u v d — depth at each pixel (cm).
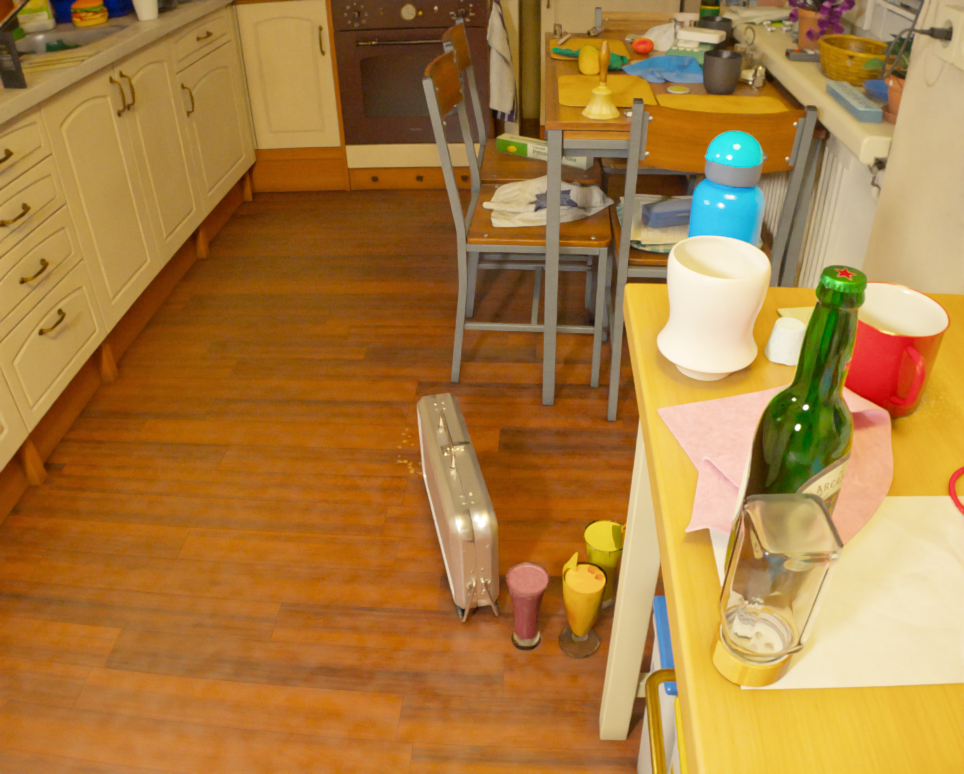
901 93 131.7
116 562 164.1
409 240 291.0
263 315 248.8
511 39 326.7
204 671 141.9
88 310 201.8
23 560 164.0
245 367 224.9
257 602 155.6
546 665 142.9
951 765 39.4
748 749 41.3
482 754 128.5
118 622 150.8
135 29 223.1
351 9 287.4
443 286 261.3
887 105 139.9
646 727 113.5
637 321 78.2
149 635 148.4
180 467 189.6
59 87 178.0
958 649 45.6
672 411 66.0
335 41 294.9
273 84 306.5
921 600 48.9
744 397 67.4
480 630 149.8
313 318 246.4
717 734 42.2
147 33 219.9
